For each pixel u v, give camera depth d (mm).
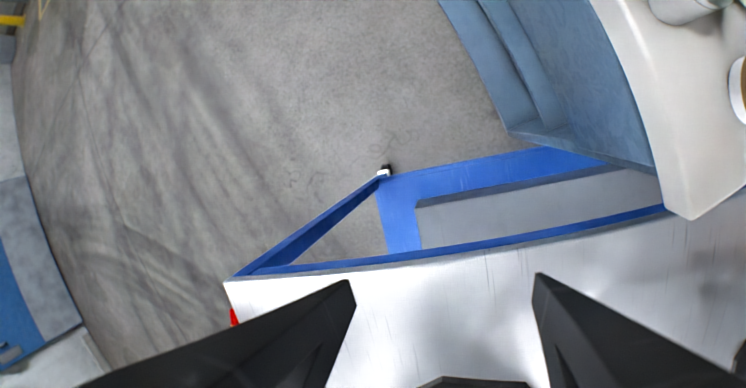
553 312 53
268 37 1117
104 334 2200
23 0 1649
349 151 1136
